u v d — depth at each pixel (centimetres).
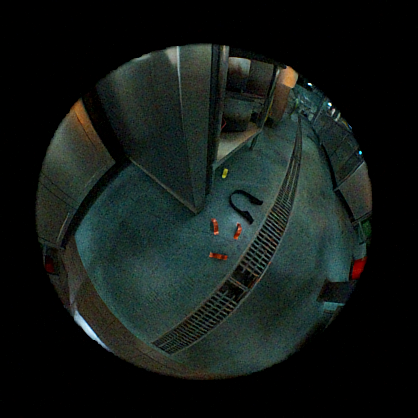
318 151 103.0
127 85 8.4
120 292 37.7
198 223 53.8
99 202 57.5
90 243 46.1
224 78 11.3
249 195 58.1
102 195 59.7
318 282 37.3
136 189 60.9
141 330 29.1
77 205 42.9
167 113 13.5
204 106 13.6
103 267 41.8
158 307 37.2
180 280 43.5
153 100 11.7
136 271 43.6
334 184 74.4
